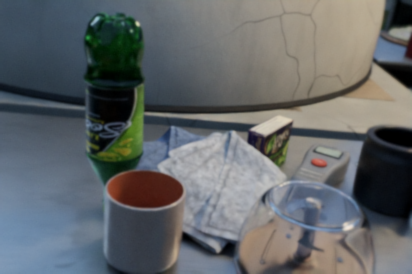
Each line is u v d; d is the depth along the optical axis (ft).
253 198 1.918
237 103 3.115
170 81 2.935
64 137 2.528
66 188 2.080
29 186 2.068
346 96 3.635
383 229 2.038
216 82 3.001
